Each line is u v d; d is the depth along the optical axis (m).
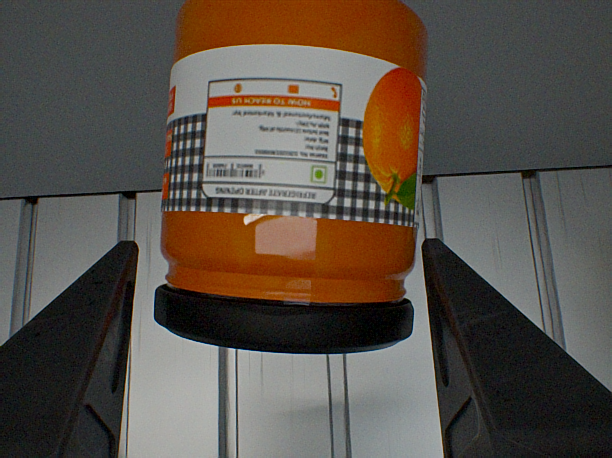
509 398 0.097
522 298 0.313
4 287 0.327
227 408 0.316
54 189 0.330
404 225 0.123
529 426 0.092
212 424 0.303
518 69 0.217
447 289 0.120
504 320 0.113
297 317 0.110
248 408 0.304
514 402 0.096
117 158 0.288
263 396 0.306
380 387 0.304
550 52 0.206
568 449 0.090
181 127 0.122
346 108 0.113
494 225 0.325
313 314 0.110
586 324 0.308
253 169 0.111
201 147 0.117
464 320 0.112
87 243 0.332
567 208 0.325
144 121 0.247
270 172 0.111
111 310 0.114
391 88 0.118
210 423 0.303
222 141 0.114
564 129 0.276
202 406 0.306
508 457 0.089
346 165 0.113
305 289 0.113
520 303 0.313
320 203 0.111
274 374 0.308
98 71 0.205
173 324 0.119
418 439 0.297
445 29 0.189
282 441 0.299
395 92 0.119
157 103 0.231
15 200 0.340
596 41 0.200
